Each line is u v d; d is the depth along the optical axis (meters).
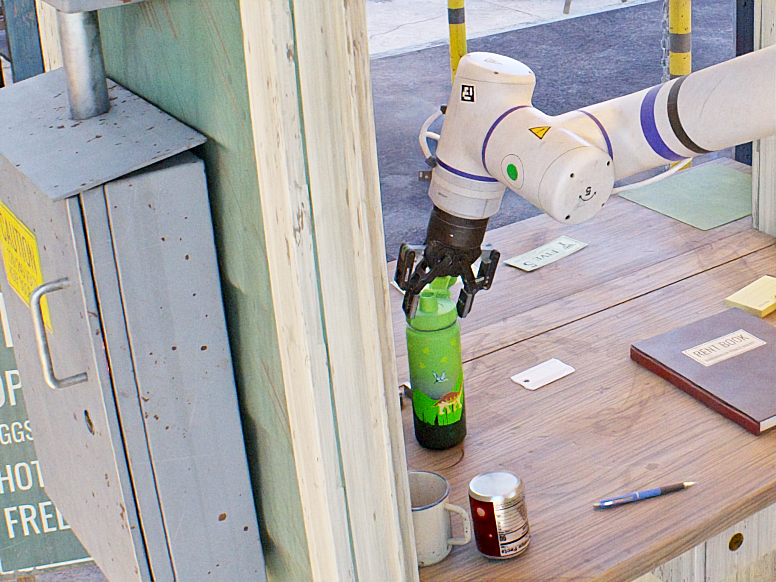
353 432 1.169
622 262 2.402
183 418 1.244
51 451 1.429
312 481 1.180
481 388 1.960
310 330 1.114
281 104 1.048
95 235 1.143
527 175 1.554
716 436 1.832
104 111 1.284
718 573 1.733
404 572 1.217
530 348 2.084
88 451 1.279
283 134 1.055
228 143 1.172
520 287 2.300
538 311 2.208
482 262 1.775
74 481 1.370
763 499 1.710
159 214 1.182
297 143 1.066
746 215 2.611
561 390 1.956
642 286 2.302
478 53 1.669
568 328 2.151
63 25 1.242
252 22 1.052
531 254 2.435
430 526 1.529
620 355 2.062
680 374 1.955
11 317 1.426
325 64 1.067
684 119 1.555
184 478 1.258
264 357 1.239
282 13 1.030
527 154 1.559
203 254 1.222
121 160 1.161
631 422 1.869
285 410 1.222
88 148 1.198
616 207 2.659
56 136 1.237
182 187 1.192
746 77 1.477
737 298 2.224
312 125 1.072
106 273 1.158
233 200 1.209
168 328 1.213
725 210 2.637
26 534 2.635
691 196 2.711
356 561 1.203
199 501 1.275
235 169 1.194
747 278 2.334
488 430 1.846
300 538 1.276
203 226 1.216
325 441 1.150
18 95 1.367
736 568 1.757
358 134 1.078
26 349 1.401
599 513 1.654
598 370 2.015
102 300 1.161
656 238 2.508
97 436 1.232
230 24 1.131
